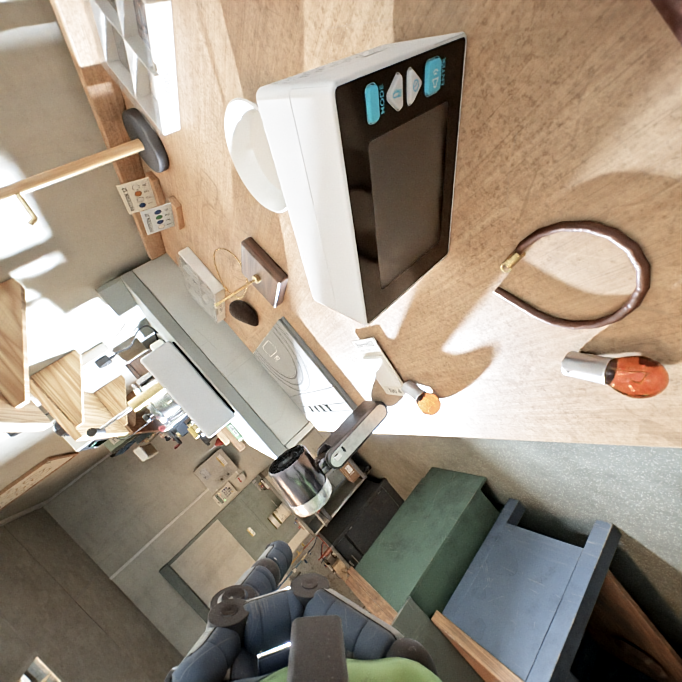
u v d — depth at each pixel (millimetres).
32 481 1911
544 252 174
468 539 1838
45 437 1454
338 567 3605
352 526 3310
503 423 289
